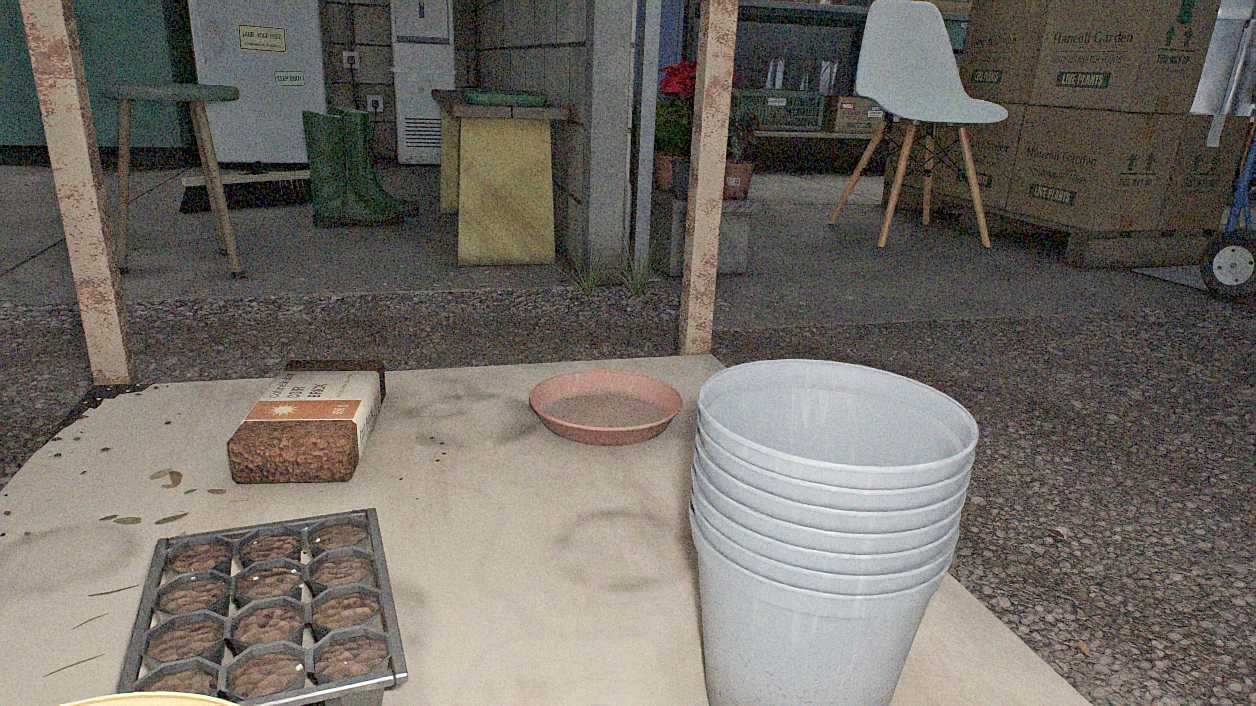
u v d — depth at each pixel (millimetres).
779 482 371
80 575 572
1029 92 2896
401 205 2966
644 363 1029
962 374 1638
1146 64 2424
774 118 4595
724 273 2348
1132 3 2425
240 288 1998
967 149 2832
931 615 570
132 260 2212
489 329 1793
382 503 681
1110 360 1761
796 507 370
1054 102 2714
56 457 732
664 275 2305
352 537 550
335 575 507
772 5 4188
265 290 1991
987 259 2701
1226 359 1806
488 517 667
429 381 942
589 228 2104
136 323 1730
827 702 414
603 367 1009
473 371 978
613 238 2126
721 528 403
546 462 763
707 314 1057
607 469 755
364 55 4427
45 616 530
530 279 2199
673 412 854
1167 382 1653
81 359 1521
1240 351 1863
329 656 441
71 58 784
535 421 849
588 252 2126
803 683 410
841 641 395
